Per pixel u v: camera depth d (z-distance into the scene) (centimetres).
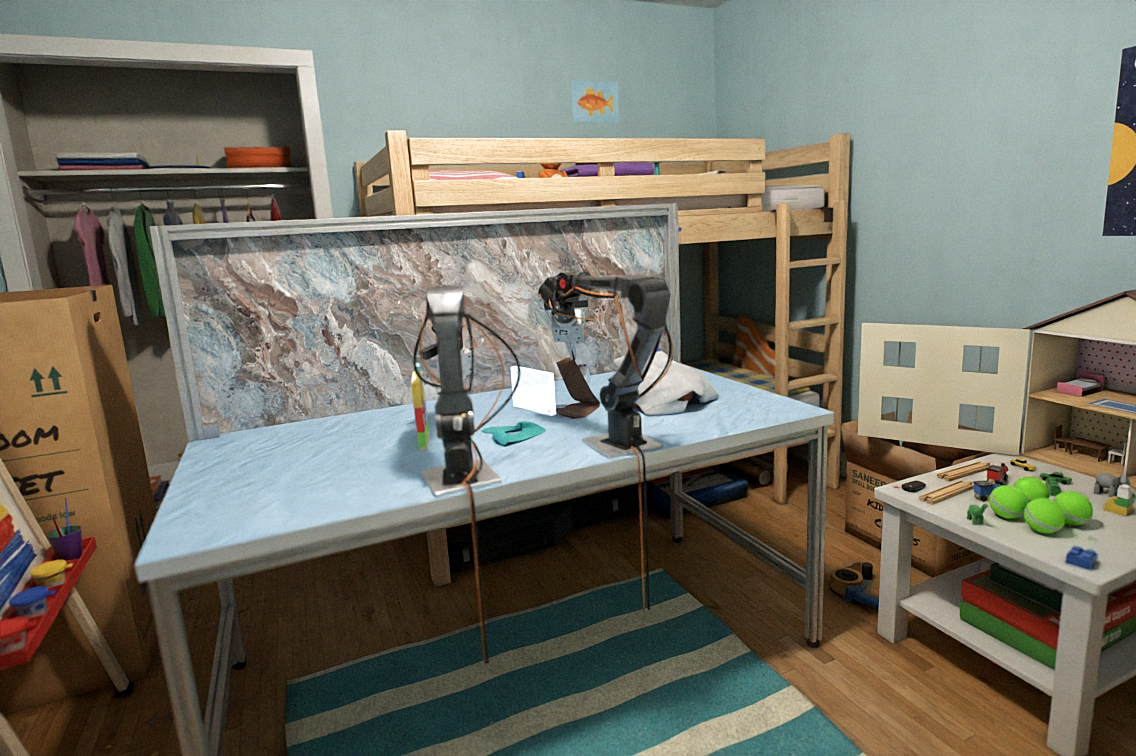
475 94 323.0
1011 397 209.1
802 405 190.6
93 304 200.3
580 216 225.0
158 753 169.9
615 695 181.1
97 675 194.9
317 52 291.8
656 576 239.1
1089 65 206.3
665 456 161.2
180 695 125.1
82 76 318.2
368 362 207.2
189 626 225.2
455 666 196.4
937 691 177.0
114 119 326.0
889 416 271.6
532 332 228.7
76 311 183.6
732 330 376.3
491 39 321.9
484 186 223.7
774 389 315.3
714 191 262.1
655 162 268.8
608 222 234.1
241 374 192.6
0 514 163.1
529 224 221.9
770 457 338.3
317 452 171.9
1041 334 205.0
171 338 180.3
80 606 184.6
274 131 355.5
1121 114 200.0
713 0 355.3
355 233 199.4
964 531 168.0
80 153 297.3
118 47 261.2
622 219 236.2
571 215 223.7
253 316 191.5
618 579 240.4
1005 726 164.0
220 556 122.4
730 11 357.5
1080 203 213.5
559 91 340.3
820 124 309.6
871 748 159.5
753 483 318.7
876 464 245.9
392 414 203.6
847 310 309.0
